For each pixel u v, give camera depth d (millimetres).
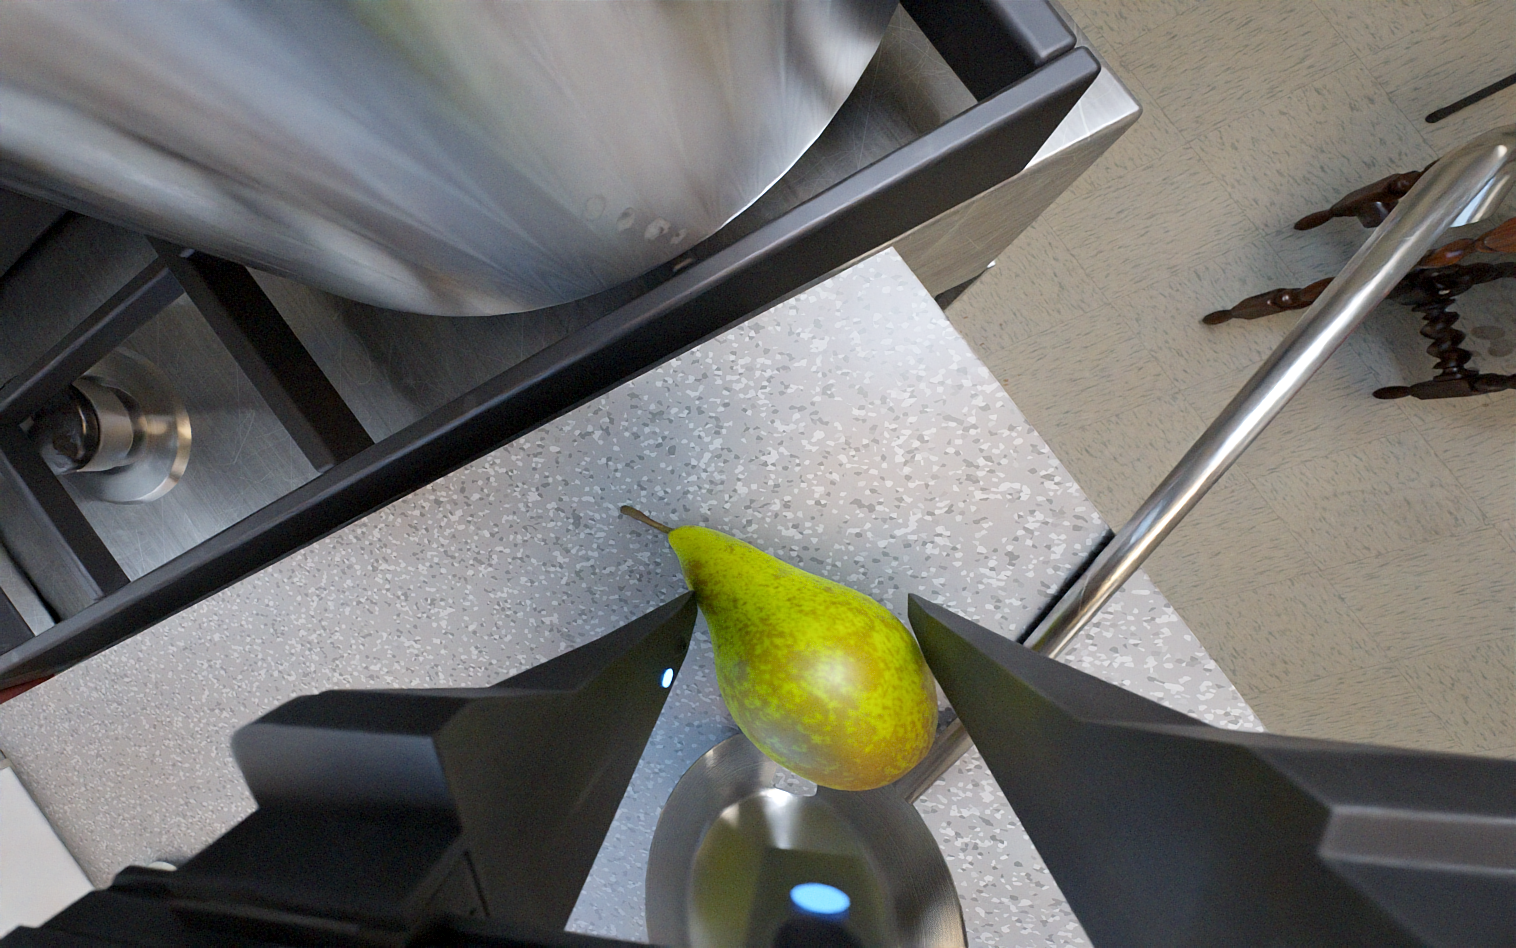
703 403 138
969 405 122
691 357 137
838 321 127
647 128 76
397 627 175
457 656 171
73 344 179
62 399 208
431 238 86
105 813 232
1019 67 106
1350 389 809
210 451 226
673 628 98
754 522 139
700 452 140
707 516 142
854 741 81
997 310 909
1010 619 128
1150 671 122
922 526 129
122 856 234
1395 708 858
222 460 225
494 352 186
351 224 79
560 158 74
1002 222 177
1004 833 136
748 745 145
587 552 153
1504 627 808
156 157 60
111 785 227
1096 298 871
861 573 135
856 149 148
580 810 64
